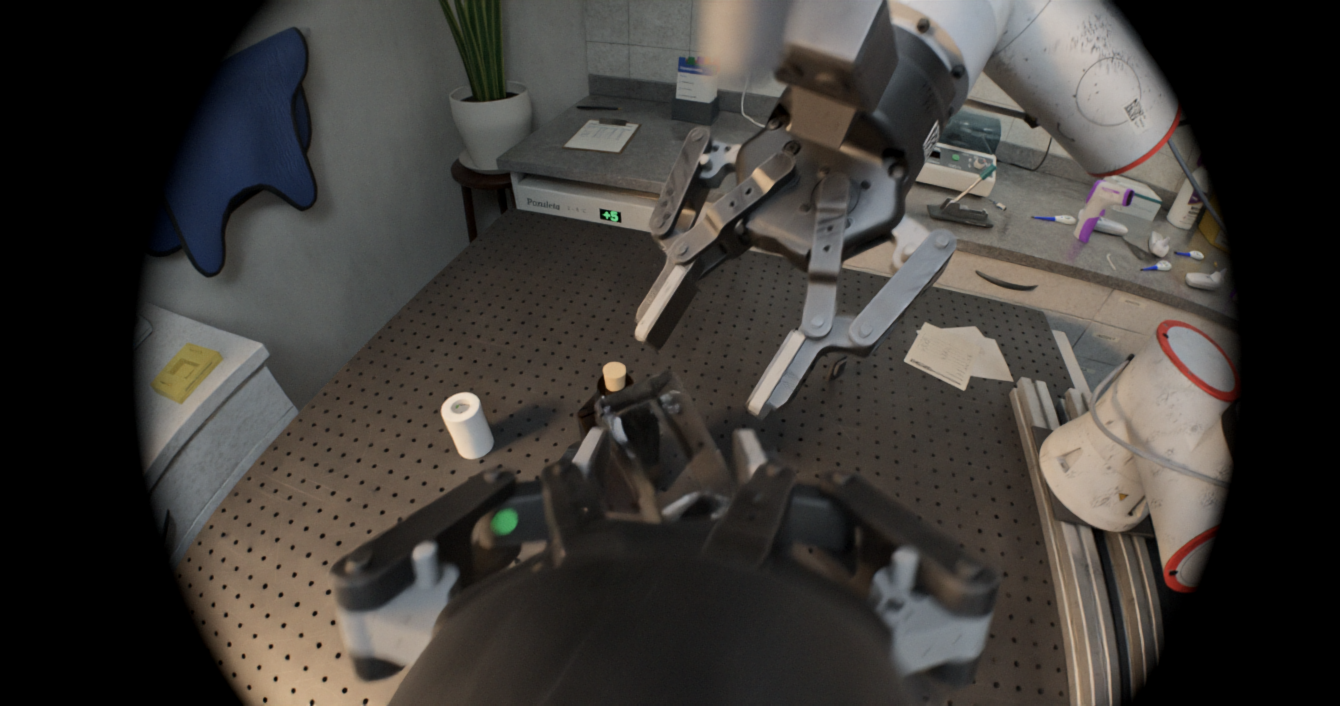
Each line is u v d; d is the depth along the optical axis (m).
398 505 0.540
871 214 0.201
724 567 0.053
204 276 0.924
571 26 1.466
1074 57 0.210
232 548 0.478
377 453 0.587
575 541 0.089
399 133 1.405
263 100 0.874
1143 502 0.480
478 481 0.131
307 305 1.230
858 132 0.197
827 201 0.199
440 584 0.097
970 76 0.201
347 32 1.118
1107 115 0.221
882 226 0.201
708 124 1.398
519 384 0.682
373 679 0.088
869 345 0.191
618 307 0.816
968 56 0.194
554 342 0.747
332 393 0.650
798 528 0.137
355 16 1.123
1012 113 0.303
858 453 0.632
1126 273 0.971
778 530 0.101
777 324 0.805
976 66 0.201
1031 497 0.588
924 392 0.712
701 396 0.684
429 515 0.111
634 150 1.238
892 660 0.054
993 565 0.523
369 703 0.394
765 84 1.441
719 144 0.237
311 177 1.050
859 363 0.754
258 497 0.527
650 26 1.407
